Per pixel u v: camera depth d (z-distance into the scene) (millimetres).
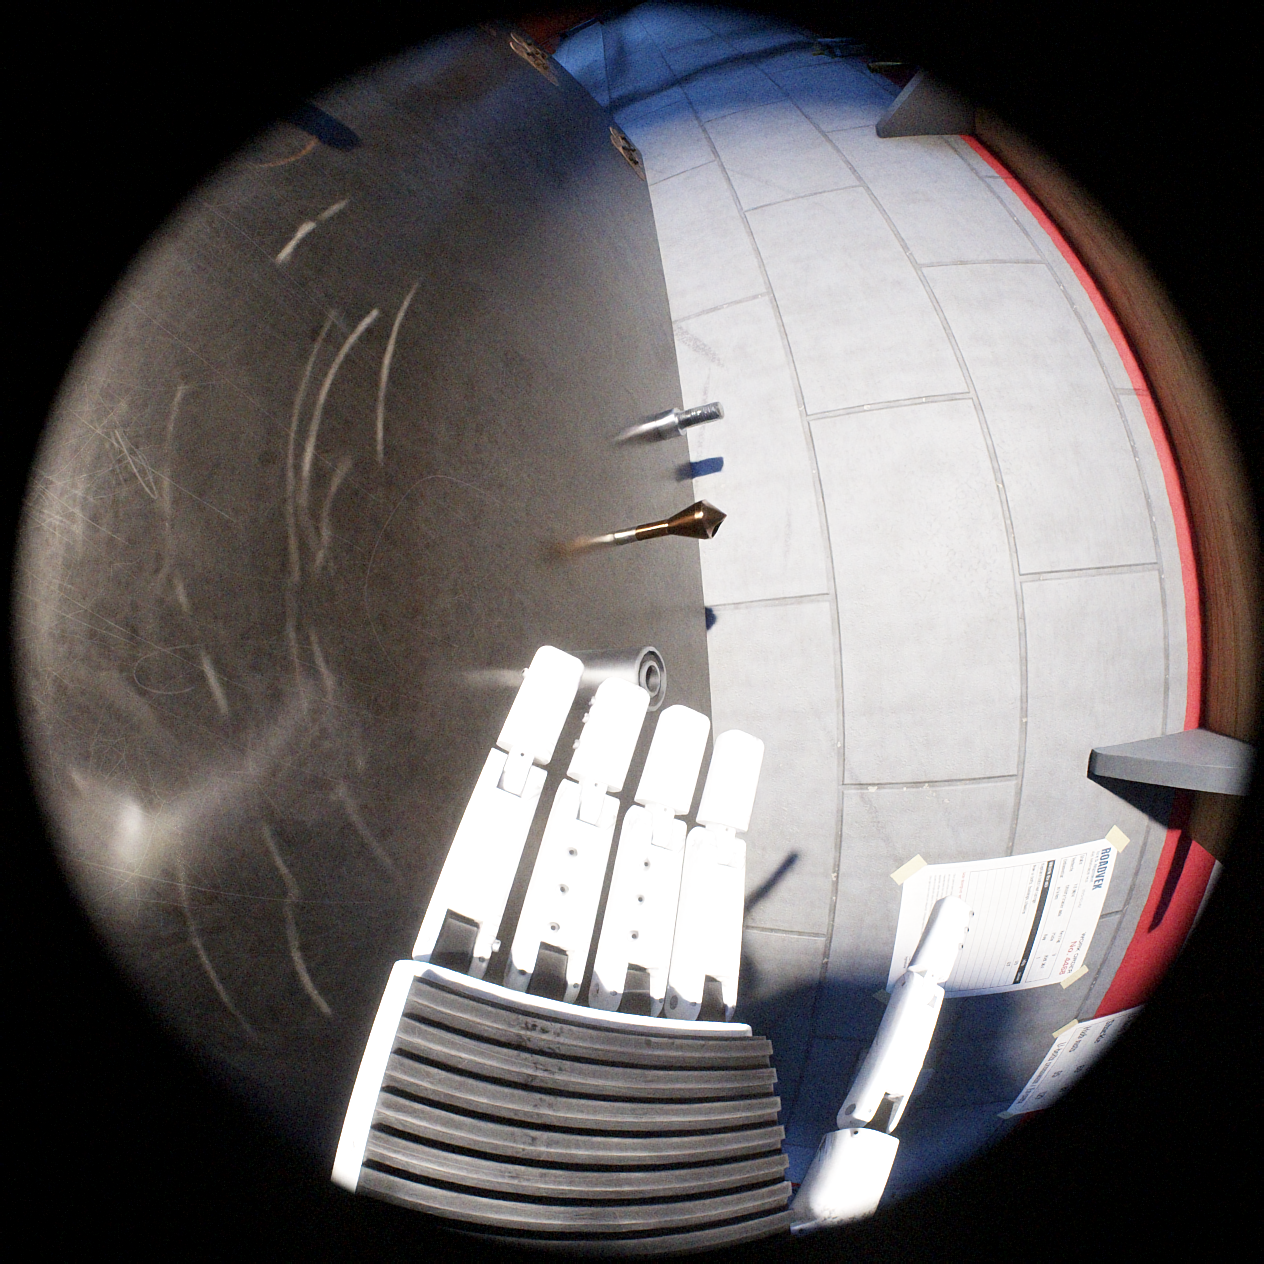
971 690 348
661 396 427
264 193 73
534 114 235
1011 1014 258
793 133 380
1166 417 186
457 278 189
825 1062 380
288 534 124
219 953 71
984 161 229
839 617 420
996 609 335
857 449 404
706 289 484
